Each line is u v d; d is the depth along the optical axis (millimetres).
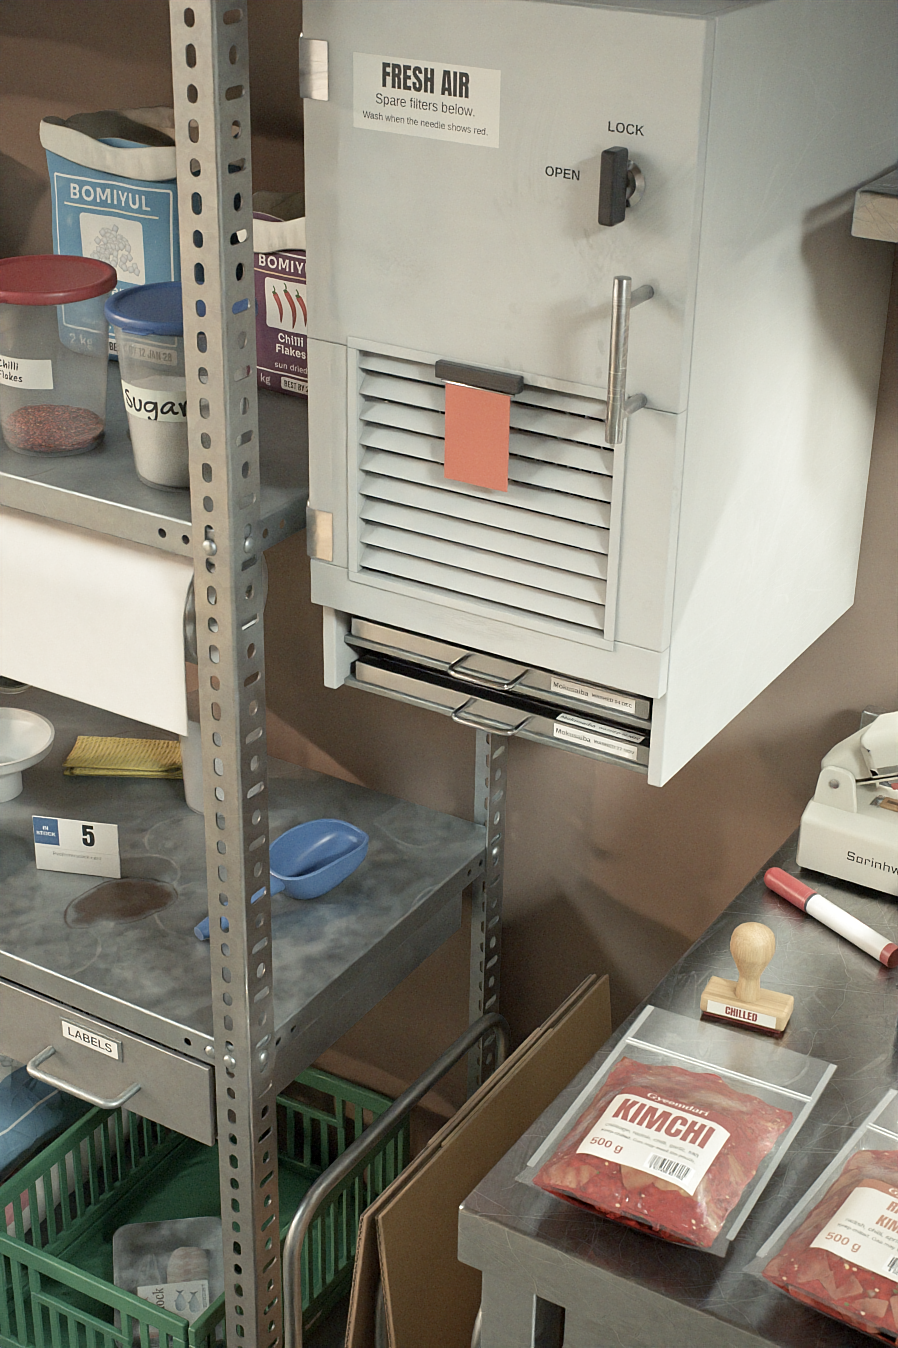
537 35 1288
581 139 1299
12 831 2042
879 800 1607
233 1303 1864
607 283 1328
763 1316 1186
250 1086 1738
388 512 1505
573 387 1369
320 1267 2163
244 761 1601
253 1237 1813
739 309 1383
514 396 1390
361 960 1861
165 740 2197
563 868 2065
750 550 1518
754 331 1417
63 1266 2024
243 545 1525
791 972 1499
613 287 1279
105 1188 2306
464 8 1308
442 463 1568
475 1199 1272
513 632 1477
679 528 1389
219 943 1687
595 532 1418
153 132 1872
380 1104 2269
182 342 1823
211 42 1351
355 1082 2352
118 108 1883
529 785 2047
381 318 1434
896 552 1736
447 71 1331
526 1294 1282
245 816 1622
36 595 1673
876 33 1478
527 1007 2164
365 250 1419
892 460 1706
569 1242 1239
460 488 1457
